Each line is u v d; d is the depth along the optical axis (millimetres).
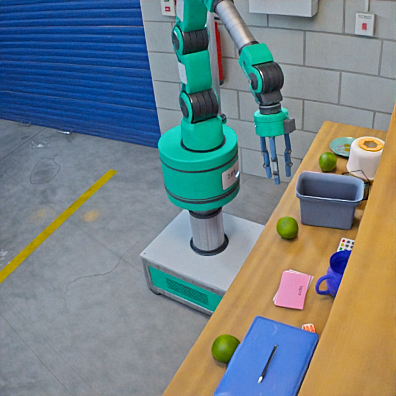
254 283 1244
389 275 580
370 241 637
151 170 3398
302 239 1369
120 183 3294
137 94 3442
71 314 2318
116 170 3444
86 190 3261
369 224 667
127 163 3512
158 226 2858
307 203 1356
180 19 1497
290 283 1218
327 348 500
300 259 1301
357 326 520
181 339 2141
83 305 2365
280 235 1357
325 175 1401
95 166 3523
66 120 4022
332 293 1142
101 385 1953
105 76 3483
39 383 1970
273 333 1006
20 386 1957
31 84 3974
